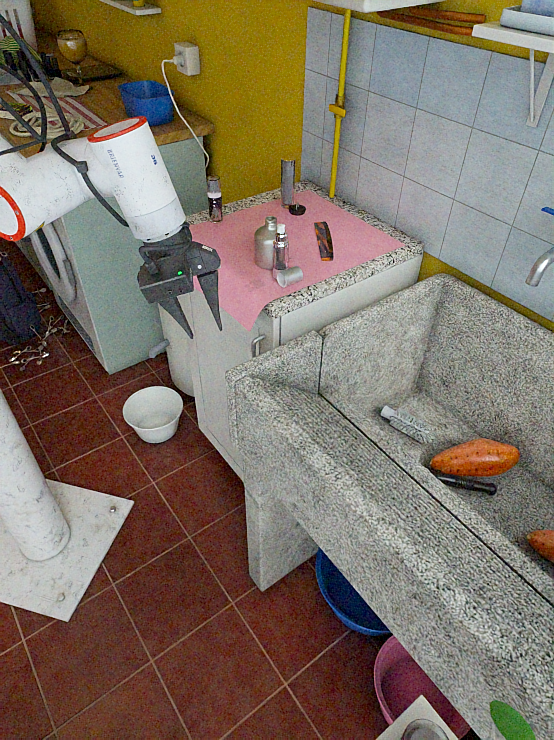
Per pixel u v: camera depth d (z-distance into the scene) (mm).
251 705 1336
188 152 1859
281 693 1356
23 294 2260
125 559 1613
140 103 1760
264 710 1329
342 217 1371
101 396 2118
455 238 1199
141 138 662
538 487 1230
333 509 831
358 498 781
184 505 1753
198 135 1846
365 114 1269
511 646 635
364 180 1358
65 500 1749
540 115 945
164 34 1890
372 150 1296
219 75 1713
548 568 1086
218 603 1519
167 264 711
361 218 1370
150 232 721
